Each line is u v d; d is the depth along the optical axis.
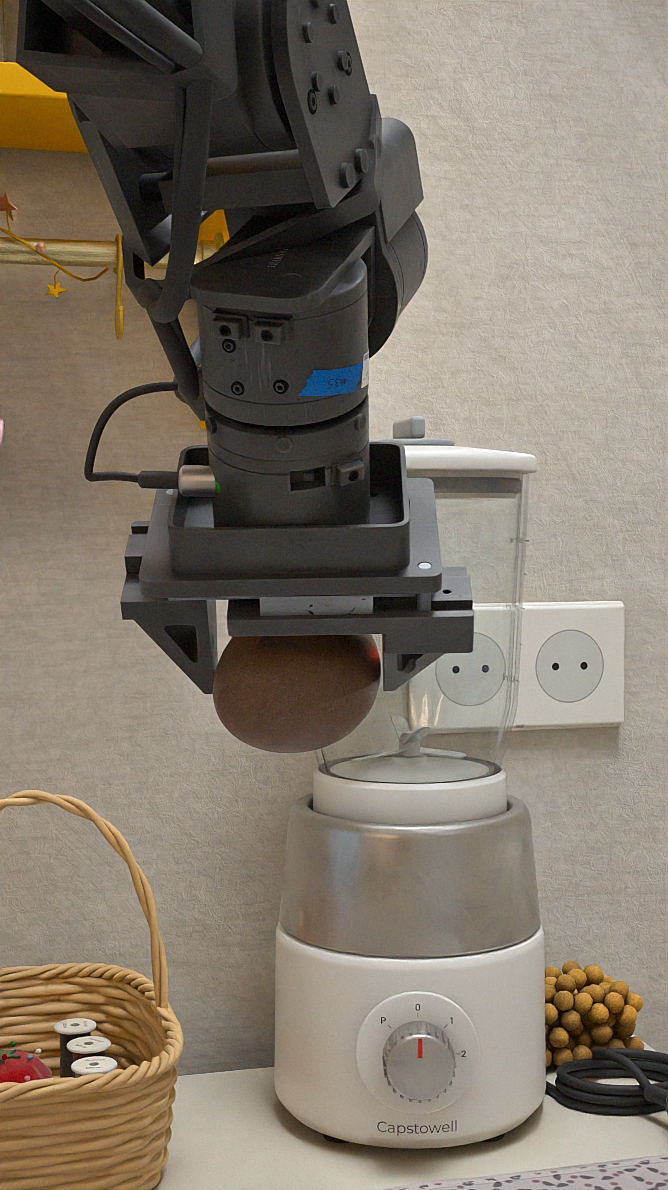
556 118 1.029
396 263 0.535
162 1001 0.857
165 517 0.562
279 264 0.491
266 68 0.436
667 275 1.055
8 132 0.900
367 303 0.505
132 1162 0.771
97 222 0.957
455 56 1.009
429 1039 0.800
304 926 0.855
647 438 1.058
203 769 0.993
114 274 0.961
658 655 1.069
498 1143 0.855
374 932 0.828
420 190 0.559
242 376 0.493
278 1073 0.884
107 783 0.978
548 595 1.046
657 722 1.072
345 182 0.470
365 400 0.522
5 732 0.960
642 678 1.067
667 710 1.073
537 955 0.868
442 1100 0.825
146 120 0.447
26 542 0.957
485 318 1.024
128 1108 0.763
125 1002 0.924
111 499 0.968
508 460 0.833
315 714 0.563
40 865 0.970
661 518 1.064
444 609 0.543
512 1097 0.847
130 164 0.474
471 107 1.013
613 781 1.066
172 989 0.995
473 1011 0.830
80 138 0.915
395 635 0.538
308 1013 0.850
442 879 0.827
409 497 0.570
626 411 1.053
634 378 1.053
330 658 0.566
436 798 0.841
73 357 0.957
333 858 0.842
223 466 0.520
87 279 0.882
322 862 0.847
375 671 0.585
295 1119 0.890
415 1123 0.826
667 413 1.061
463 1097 0.830
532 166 1.026
